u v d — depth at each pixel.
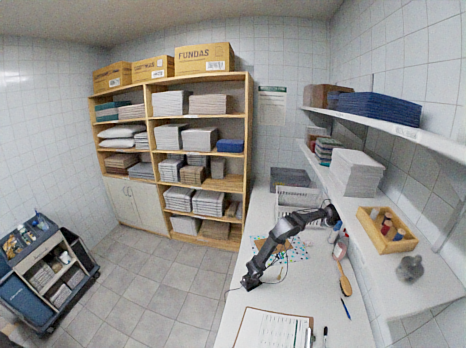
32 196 1.034
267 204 1.483
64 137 1.397
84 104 1.595
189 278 1.635
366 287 0.623
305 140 1.494
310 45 1.371
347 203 0.611
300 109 1.657
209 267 1.792
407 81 0.456
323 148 1.019
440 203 0.316
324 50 1.357
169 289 1.479
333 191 0.706
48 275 0.845
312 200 1.521
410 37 0.365
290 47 1.426
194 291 1.489
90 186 1.839
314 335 0.490
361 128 0.850
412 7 0.289
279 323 0.567
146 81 1.437
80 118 1.579
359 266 0.749
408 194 0.485
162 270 1.697
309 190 1.357
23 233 0.817
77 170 1.624
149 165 2.009
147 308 1.236
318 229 1.149
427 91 0.357
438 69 0.282
